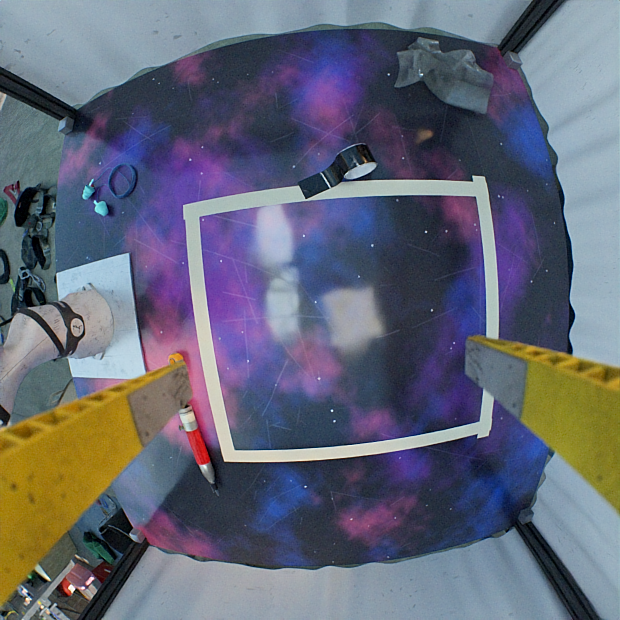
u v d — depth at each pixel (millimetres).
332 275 532
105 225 549
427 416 552
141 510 642
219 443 588
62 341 416
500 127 469
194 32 422
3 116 1278
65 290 566
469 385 539
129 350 568
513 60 403
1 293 1453
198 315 557
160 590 487
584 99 292
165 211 538
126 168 532
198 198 531
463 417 547
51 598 1780
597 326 420
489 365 80
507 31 365
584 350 465
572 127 358
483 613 329
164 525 643
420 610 407
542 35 291
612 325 373
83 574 1636
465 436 552
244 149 514
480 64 447
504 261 506
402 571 569
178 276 551
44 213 1326
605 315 391
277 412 569
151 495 628
